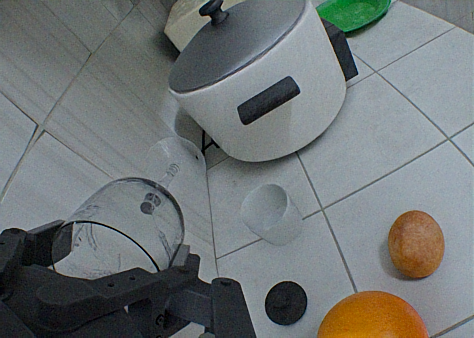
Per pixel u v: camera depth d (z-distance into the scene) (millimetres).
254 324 317
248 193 457
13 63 232
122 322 68
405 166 326
